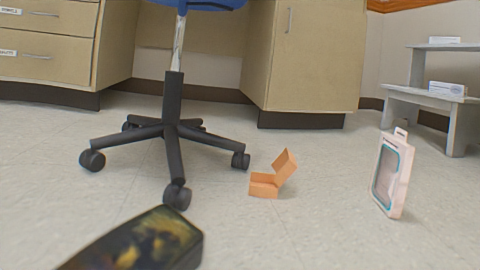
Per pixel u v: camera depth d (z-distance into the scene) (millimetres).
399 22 1446
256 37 1127
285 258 276
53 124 602
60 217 294
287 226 344
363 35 951
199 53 1356
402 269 284
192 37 1317
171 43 1294
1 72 673
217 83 1379
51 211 302
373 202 421
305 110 917
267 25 965
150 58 1300
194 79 1352
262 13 1068
